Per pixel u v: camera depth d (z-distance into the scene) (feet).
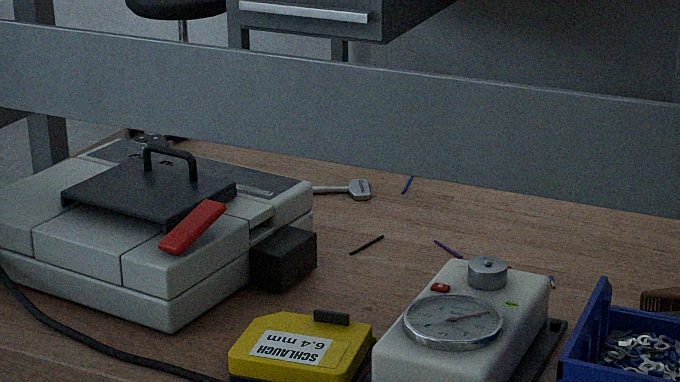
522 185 2.304
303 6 9.382
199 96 2.584
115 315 3.169
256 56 2.478
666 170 2.159
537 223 3.761
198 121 2.610
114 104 2.703
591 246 3.593
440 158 2.365
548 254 3.542
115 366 2.952
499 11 11.378
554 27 11.185
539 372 2.874
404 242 3.635
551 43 11.256
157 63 2.604
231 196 3.411
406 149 2.394
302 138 2.500
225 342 3.061
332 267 3.474
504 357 2.723
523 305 2.896
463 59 11.735
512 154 2.289
